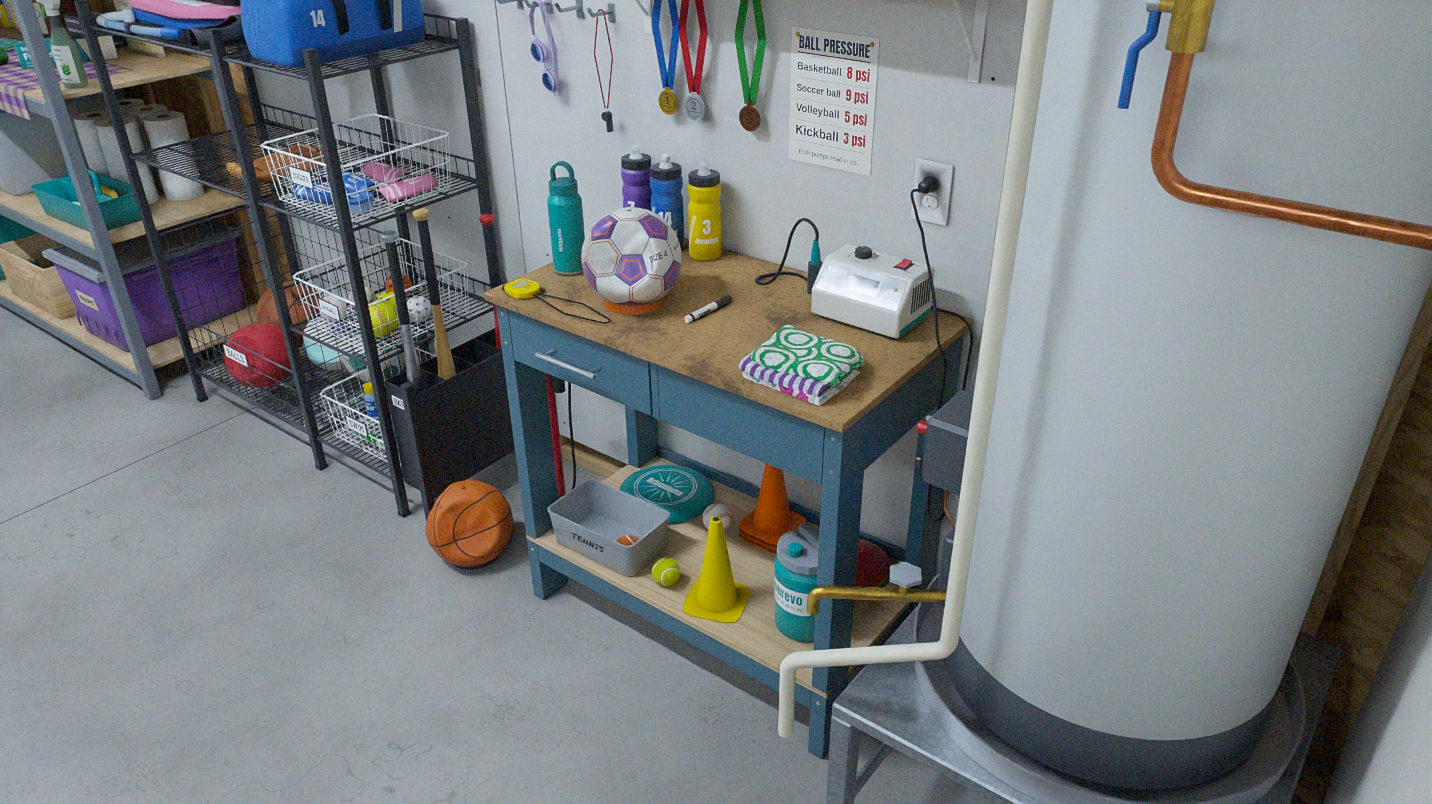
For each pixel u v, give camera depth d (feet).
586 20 7.855
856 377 6.185
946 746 5.446
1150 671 4.708
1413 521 6.019
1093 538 4.495
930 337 6.624
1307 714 5.609
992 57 6.060
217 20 9.216
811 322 6.826
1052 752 5.157
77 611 8.634
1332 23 3.263
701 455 9.138
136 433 11.029
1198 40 3.290
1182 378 3.980
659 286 6.800
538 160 8.839
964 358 7.042
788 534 7.259
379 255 10.199
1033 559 4.772
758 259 7.745
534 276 7.515
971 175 6.452
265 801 6.989
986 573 5.118
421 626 8.439
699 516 8.594
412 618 8.521
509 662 8.081
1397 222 3.185
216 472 10.381
